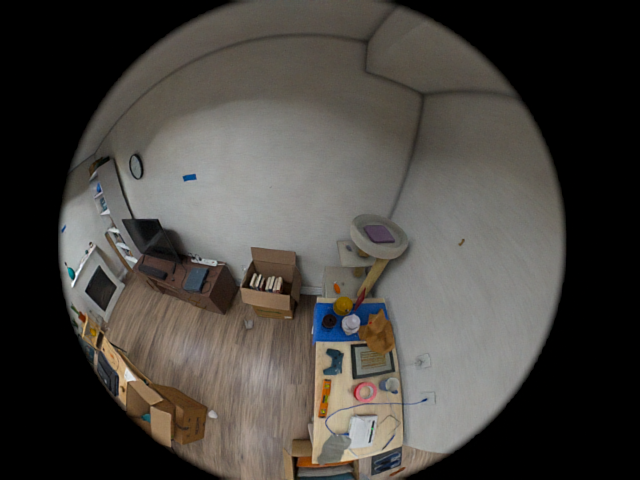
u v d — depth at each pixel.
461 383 0.198
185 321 1.238
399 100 0.529
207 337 1.183
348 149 0.778
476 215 0.345
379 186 0.919
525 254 0.122
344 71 0.457
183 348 0.991
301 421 0.687
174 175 0.832
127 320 0.843
